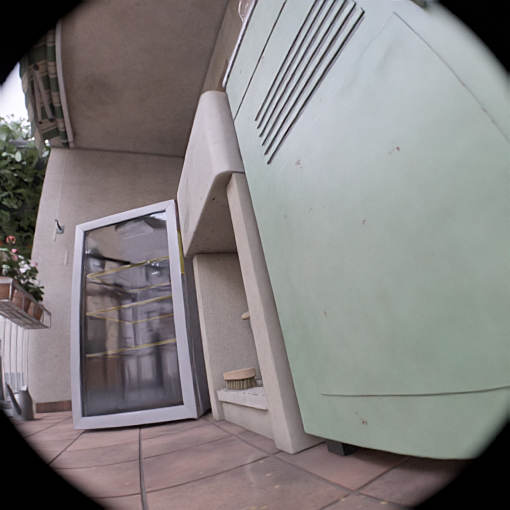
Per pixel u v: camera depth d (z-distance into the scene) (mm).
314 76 337
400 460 277
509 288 153
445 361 192
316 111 337
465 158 178
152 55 2047
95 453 542
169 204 1121
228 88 645
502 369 153
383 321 249
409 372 221
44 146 2319
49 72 1811
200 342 1032
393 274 239
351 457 326
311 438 404
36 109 1958
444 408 191
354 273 283
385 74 236
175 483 344
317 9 316
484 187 167
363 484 249
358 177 275
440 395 196
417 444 210
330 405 320
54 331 1942
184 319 930
